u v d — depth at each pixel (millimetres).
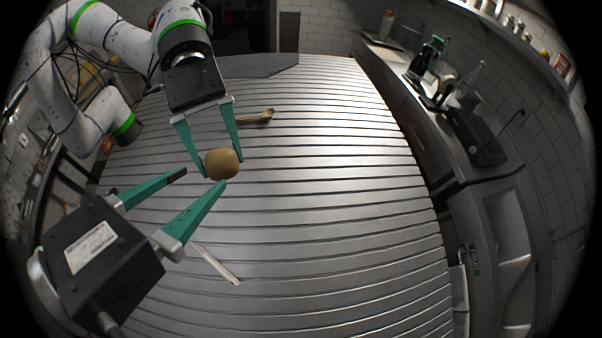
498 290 222
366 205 479
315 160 533
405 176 539
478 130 488
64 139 208
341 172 516
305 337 289
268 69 799
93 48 738
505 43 316
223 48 2822
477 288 296
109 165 472
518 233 374
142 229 378
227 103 242
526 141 382
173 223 113
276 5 1194
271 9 1227
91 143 325
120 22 172
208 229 407
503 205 506
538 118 267
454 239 501
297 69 824
